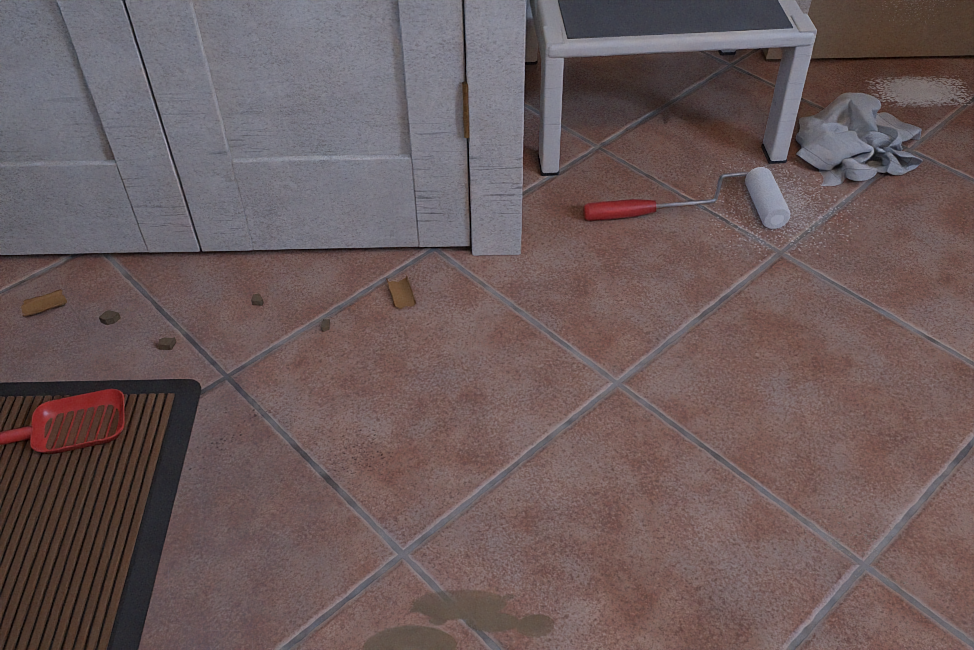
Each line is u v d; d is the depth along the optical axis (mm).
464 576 1038
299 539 1072
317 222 1349
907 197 1470
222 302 1334
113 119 1218
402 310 1318
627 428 1173
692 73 1719
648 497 1104
